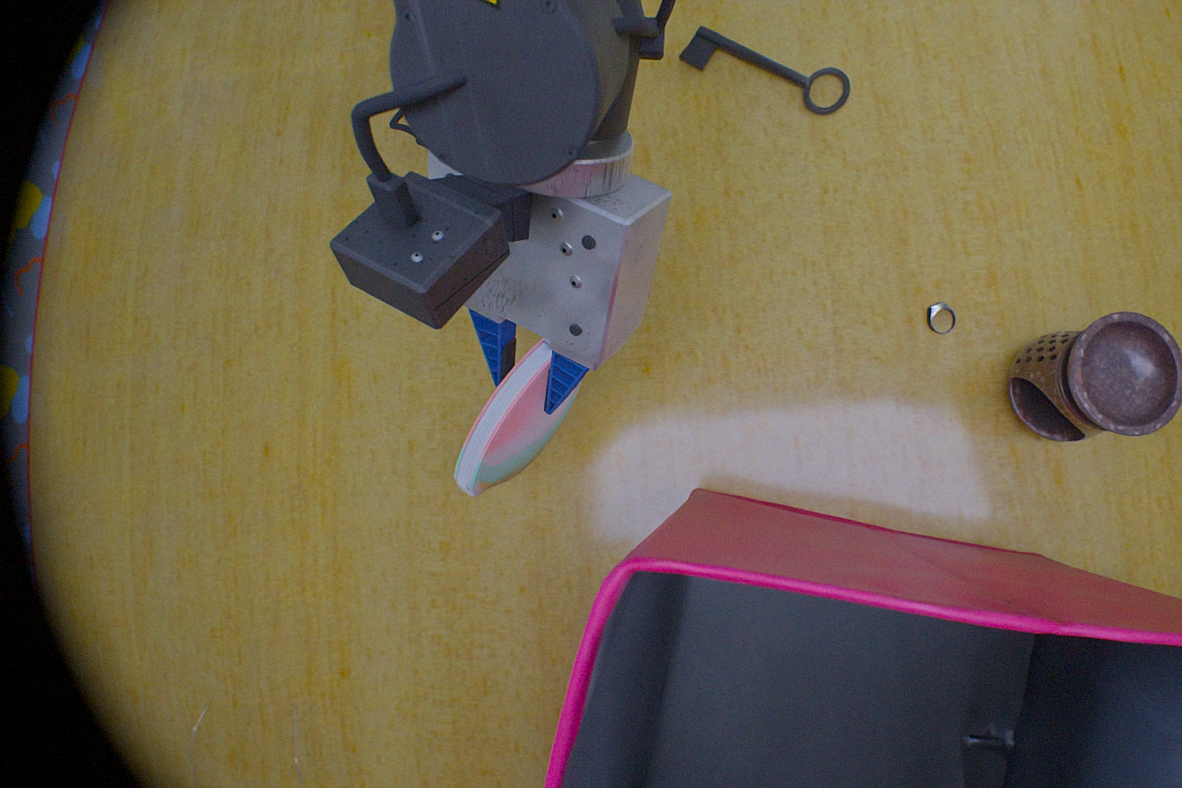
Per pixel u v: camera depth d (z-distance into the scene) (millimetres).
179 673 462
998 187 471
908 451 448
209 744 451
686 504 346
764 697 420
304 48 536
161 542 479
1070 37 485
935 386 454
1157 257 455
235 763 448
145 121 542
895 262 469
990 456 444
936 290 464
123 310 513
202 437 489
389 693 449
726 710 420
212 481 483
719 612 429
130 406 499
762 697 420
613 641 211
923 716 412
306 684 454
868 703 416
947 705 412
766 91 496
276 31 542
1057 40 486
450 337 485
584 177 235
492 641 450
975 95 483
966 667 413
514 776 434
